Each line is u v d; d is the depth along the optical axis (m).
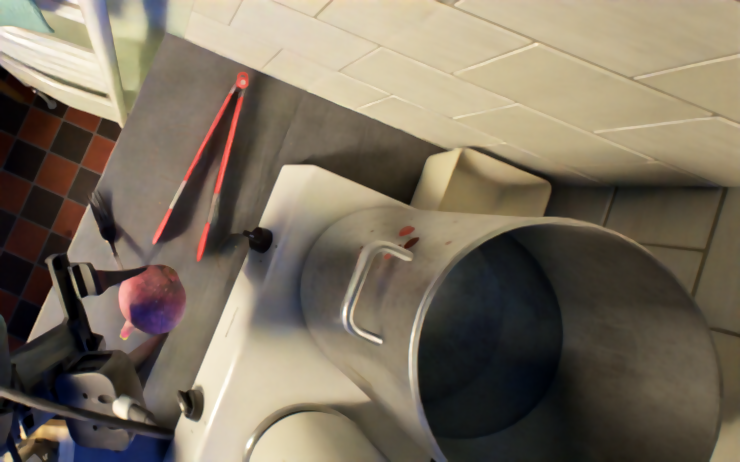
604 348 0.272
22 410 0.227
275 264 0.397
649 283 0.238
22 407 0.225
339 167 0.480
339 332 0.303
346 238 0.340
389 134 0.483
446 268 0.224
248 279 0.429
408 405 0.228
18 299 1.342
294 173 0.433
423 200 0.450
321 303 0.334
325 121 0.485
